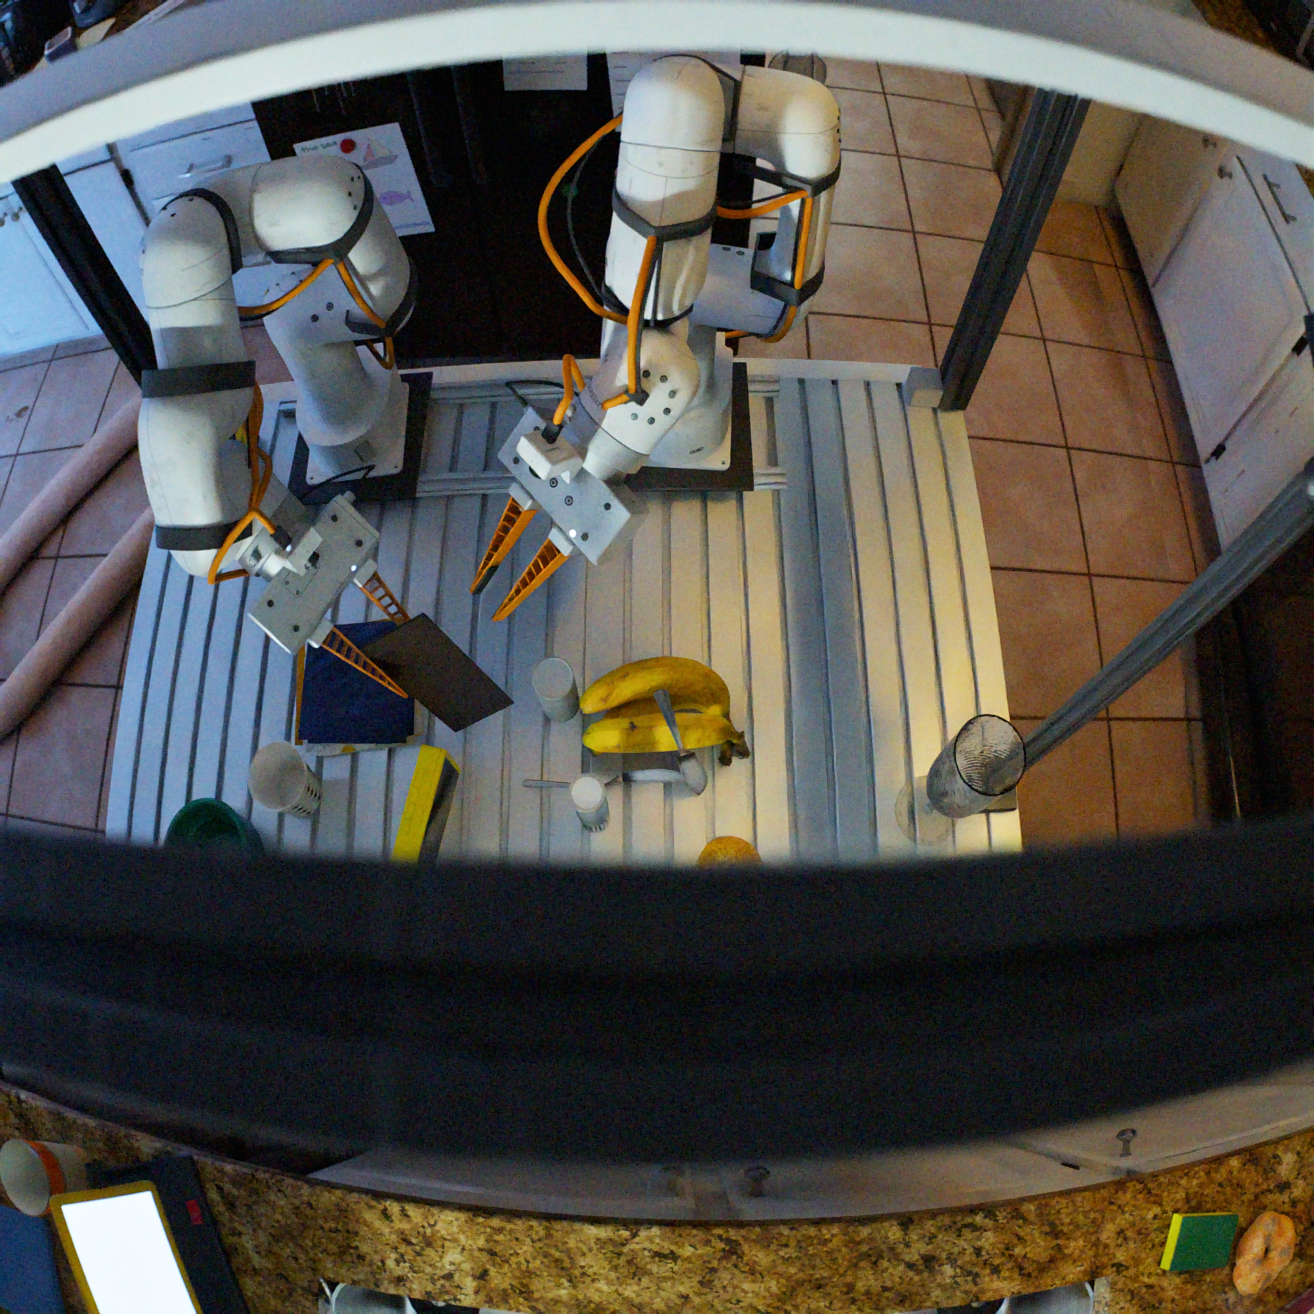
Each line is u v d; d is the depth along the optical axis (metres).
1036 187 0.794
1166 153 1.889
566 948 0.116
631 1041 0.121
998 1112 0.109
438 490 1.090
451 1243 0.706
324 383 0.934
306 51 0.165
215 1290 0.658
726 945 0.117
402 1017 0.121
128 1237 0.584
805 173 0.701
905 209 2.306
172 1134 0.951
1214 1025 0.111
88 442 1.949
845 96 2.482
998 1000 0.122
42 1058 0.106
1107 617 1.911
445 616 1.046
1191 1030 0.111
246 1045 0.110
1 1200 0.668
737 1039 0.121
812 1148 0.108
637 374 0.681
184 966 0.122
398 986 0.122
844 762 0.996
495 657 1.030
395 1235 0.705
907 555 1.078
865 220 2.284
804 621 1.049
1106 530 1.984
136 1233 0.592
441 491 1.090
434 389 1.130
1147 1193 0.713
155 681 1.015
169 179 1.604
